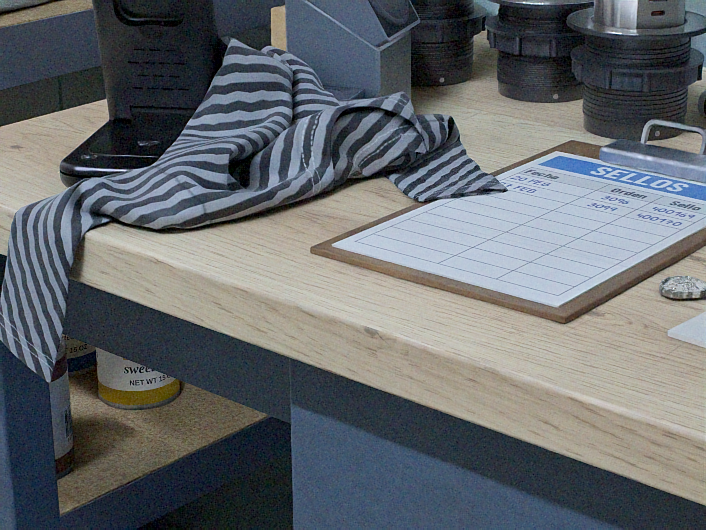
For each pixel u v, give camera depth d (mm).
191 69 1008
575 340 756
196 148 937
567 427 710
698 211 910
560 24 1128
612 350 745
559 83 1143
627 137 1058
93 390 1544
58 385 1356
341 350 791
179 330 947
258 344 831
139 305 966
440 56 1185
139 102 1029
